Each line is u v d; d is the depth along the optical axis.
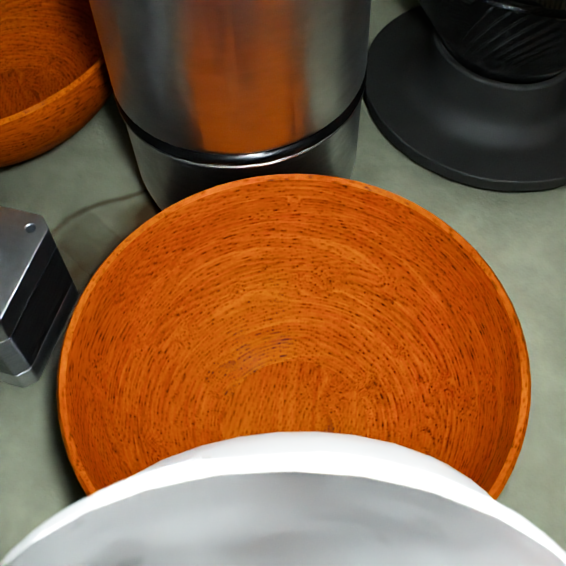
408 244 0.226
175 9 0.175
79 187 0.295
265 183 0.225
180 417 0.228
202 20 0.177
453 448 0.209
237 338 0.243
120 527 0.060
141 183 0.294
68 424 0.186
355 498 0.061
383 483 0.065
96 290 0.208
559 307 0.260
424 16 0.324
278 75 0.195
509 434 0.185
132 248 0.216
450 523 0.060
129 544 0.056
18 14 0.321
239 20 0.178
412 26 0.321
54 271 0.245
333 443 0.111
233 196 0.226
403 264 0.231
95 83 0.257
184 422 0.228
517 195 0.286
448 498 0.066
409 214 0.220
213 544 0.053
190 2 0.173
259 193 0.227
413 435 0.222
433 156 0.281
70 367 0.196
